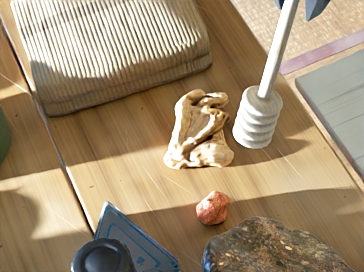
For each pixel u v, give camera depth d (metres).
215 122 0.873
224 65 0.941
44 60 0.928
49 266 0.831
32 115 0.940
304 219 0.820
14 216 0.870
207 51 0.928
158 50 0.915
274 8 2.019
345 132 0.900
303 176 0.847
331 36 1.946
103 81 0.913
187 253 0.818
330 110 0.918
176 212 0.845
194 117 0.881
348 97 0.924
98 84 0.913
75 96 0.918
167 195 0.857
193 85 0.931
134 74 0.915
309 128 0.878
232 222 0.829
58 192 0.878
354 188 0.831
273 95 0.542
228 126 0.894
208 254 0.739
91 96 0.926
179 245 0.824
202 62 0.933
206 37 0.918
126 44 0.920
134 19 0.939
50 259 0.836
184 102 0.889
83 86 0.913
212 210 0.815
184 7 0.946
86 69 0.913
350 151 0.886
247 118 0.542
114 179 0.877
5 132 0.910
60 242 0.845
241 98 0.912
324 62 1.905
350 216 0.815
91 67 0.912
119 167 0.885
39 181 0.890
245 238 0.763
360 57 0.952
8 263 0.840
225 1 0.994
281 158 0.863
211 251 0.741
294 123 0.884
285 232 0.776
